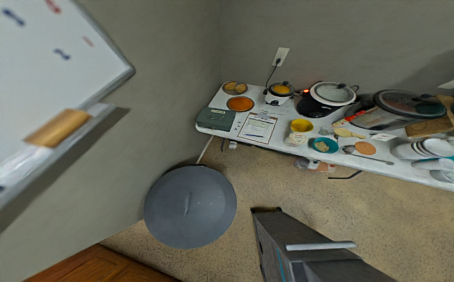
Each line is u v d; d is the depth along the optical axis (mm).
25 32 178
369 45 574
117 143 391
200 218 568
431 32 487
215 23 618
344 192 1234
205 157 1453
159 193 630
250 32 655
